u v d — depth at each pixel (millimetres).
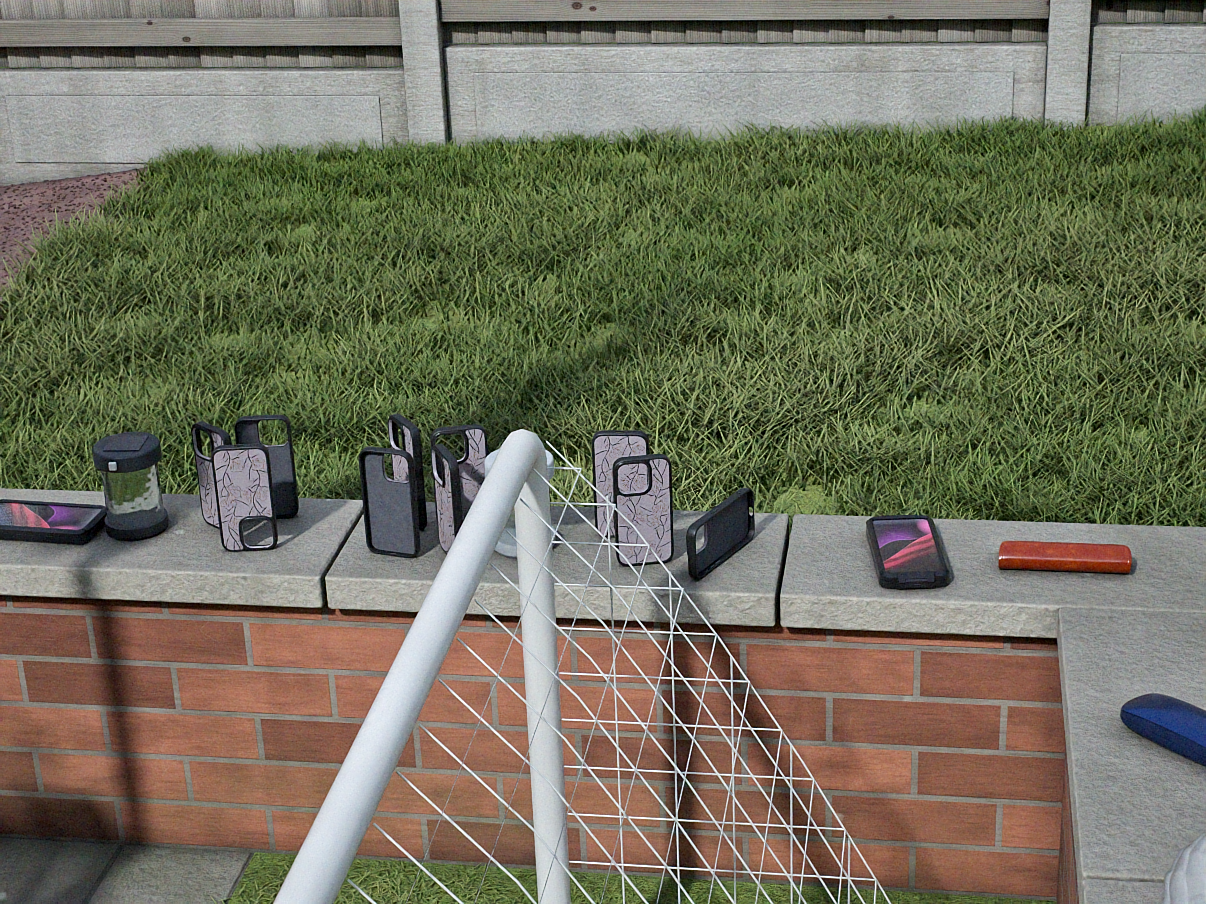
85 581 2826
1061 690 2509
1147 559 2718
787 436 3658
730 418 3618
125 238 5014
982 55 5308
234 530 2831
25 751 2989
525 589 2374
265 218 5000
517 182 5143
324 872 1535
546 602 2380
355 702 2868
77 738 2966
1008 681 2698
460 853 2941
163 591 2813
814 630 2712
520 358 4047
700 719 2793
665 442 3624
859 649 2713
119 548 2867
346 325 4354
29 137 5804
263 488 2808
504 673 2812
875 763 2777
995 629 2641
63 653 2911
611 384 3871
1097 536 2784
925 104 5376
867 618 2663
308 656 2850
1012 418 3569
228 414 3840
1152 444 3502
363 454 2776
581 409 3773
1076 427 3500
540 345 4138
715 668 2758
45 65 5748
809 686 2747
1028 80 5315
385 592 2759
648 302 4264
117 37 5643
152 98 5701
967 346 3882
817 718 2764
